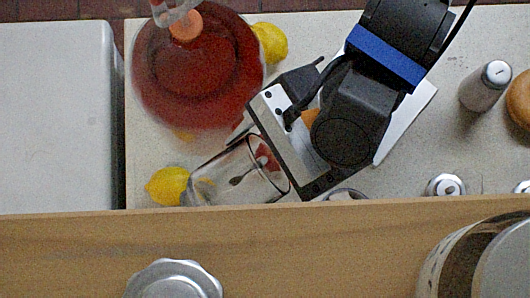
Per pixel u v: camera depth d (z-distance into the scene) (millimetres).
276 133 729
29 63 1236
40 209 1195
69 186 1202
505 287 301
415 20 671
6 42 1242
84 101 1226
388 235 423
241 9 2151
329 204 427
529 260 303
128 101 1175
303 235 423
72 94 1228
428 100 1166
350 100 666
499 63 1076
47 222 423
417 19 671
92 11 2145
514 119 1157
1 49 1240
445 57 1192
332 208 426
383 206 426
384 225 424
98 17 2142
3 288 416
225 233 423
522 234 304
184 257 420
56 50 1240
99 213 425
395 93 687
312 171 718
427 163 1163
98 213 425
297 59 1190
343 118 677
